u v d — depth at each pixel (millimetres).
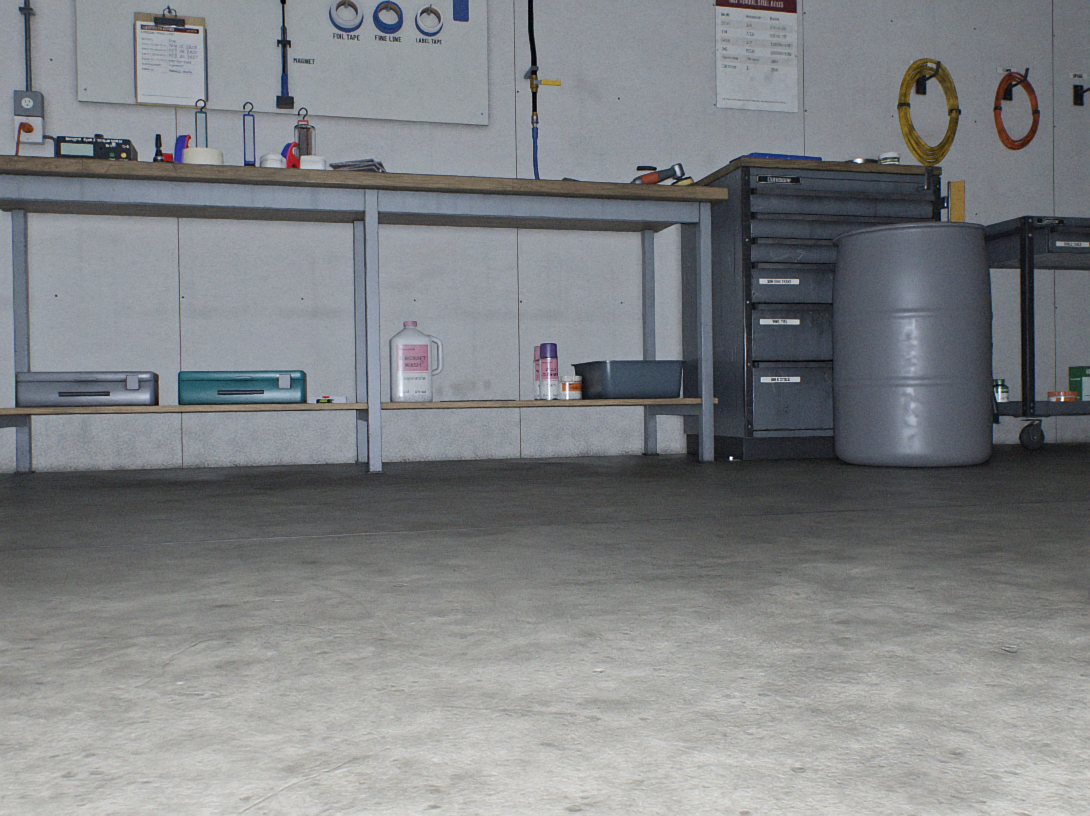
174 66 3464
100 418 3446
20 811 531
